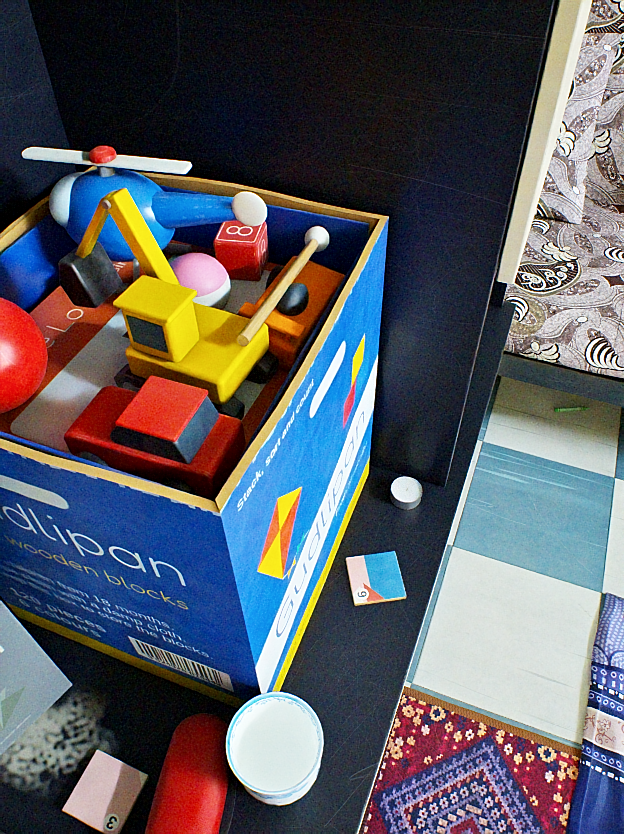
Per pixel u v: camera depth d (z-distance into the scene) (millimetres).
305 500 518
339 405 541
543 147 476
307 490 515
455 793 1002
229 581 407
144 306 406
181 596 455
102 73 562
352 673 647
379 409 742
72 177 530
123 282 577
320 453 520
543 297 1259
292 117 527
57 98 599
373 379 676
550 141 502
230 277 574
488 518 1351
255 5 472
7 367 423
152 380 407
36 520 447
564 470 1432
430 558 734
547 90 447
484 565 1277
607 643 1155
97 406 426
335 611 693
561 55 428
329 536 669
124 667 654
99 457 412
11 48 536
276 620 539
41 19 545
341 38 467
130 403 394
